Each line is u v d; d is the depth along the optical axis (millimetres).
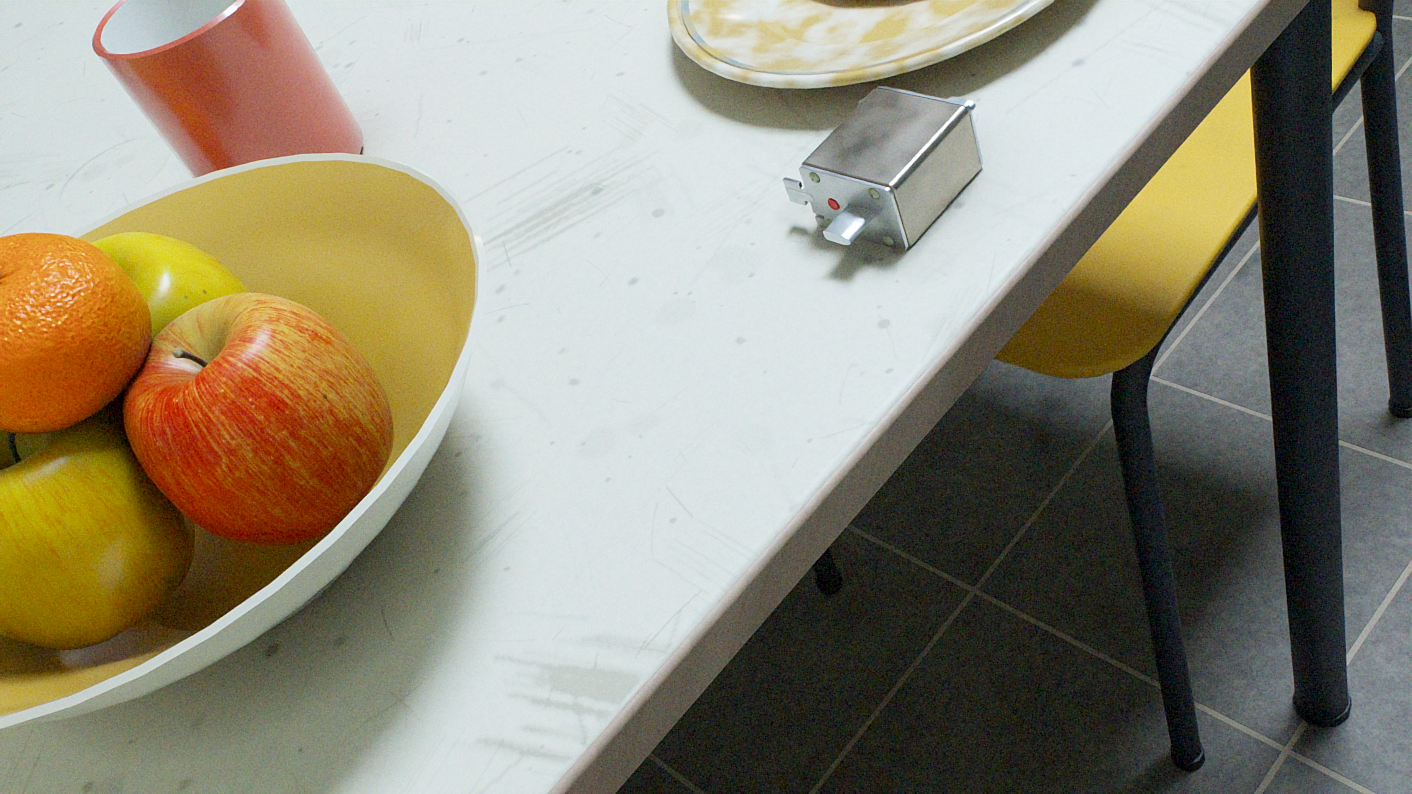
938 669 1264
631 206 589
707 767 1271
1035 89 554
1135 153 517
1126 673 1204
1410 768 1081
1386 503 1238
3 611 439
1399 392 1269
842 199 517
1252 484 1293
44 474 430
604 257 570
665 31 678
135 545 447
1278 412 888
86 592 441
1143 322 849
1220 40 540
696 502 462
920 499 1403
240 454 426
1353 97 1600
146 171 747
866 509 1416
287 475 434
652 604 438
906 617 1312
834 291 511
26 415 426
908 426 471
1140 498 924
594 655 432
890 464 471
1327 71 710
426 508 502
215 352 450
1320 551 968
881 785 1205
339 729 444
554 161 631
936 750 1210
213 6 674
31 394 421
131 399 436
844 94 595
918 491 1410
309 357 437
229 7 611
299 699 459
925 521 1382
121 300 435
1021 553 1320
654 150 612
